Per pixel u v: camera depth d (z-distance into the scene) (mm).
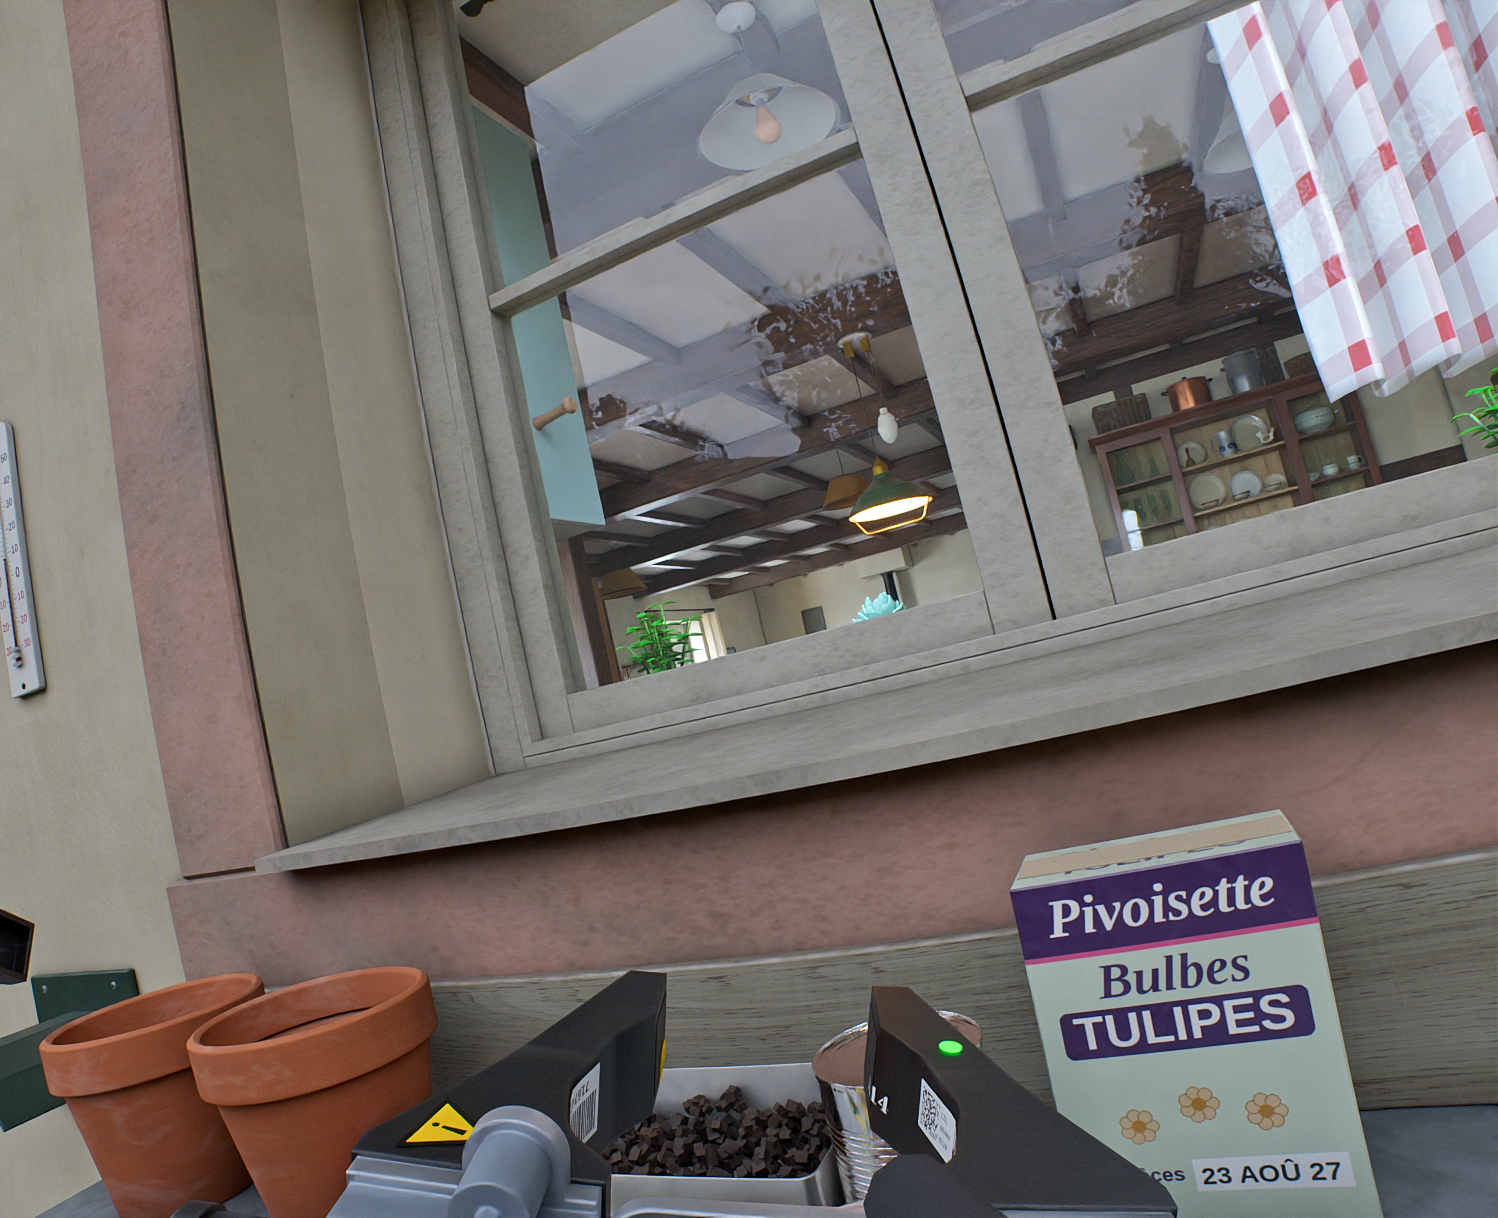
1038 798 480
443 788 913
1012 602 792
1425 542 638
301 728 773
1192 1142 363
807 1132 452
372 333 976
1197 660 486
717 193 906
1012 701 533
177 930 782
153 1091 563
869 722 618
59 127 879
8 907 932
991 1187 135
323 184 952
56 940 892
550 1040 176
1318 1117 343
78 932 873
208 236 794
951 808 499
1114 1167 139
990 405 798
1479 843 394
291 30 954
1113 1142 377
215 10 856
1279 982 350
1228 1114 357
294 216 902
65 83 875
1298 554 697
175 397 771
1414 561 641
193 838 767
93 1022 641
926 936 504
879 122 833
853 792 522
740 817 551
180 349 769
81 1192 648
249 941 739
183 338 767
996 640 774
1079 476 768
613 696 956
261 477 796
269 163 883
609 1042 178
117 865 839
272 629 770
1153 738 456
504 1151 124
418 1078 543
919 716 580
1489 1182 340
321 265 924
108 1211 606
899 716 607
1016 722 458
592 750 937
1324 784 422
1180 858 372
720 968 546
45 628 886
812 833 532
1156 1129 369
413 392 1018
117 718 832
